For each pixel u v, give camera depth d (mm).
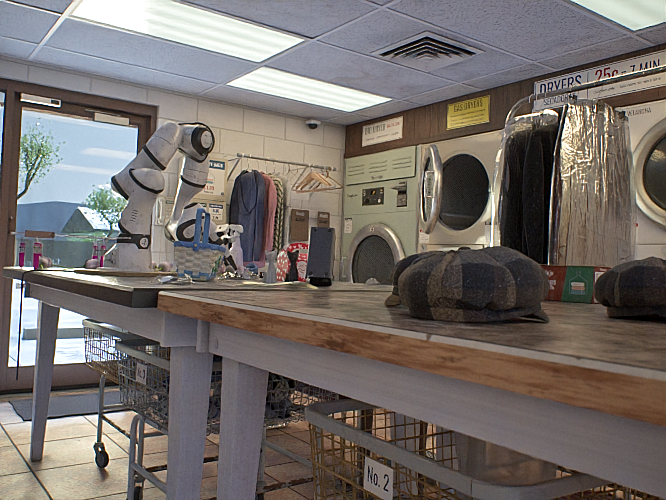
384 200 5254
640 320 1089
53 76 4276
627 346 677
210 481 2740
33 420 2911
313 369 1114
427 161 4578
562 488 900
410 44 3907
